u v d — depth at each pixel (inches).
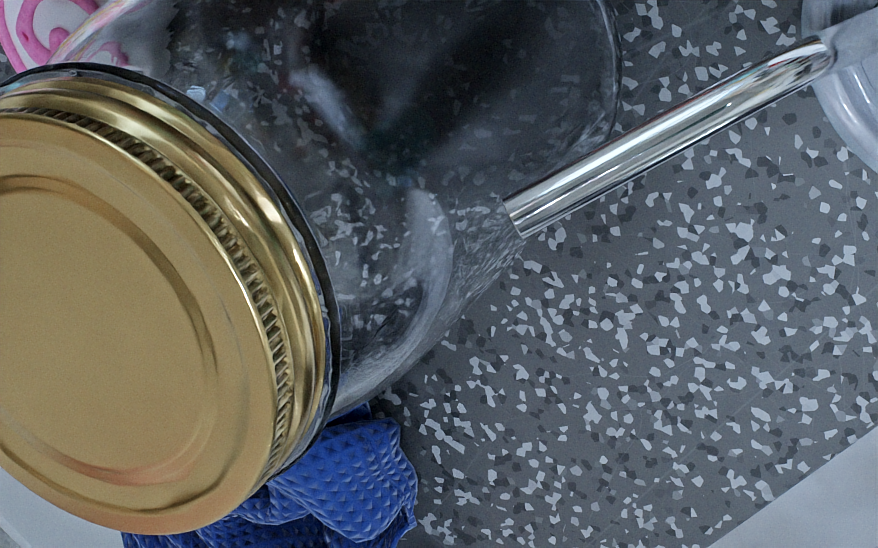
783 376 14.73
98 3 15.63
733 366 14.91
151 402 10.34
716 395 15.12
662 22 13.78
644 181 14.50
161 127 9.81
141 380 10.30
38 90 10.08
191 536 17.94
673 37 13.80
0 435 11.13
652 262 14.81
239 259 9.66
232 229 9.68
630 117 14.29
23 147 9.89
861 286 14.02
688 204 14.41
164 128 9.82
